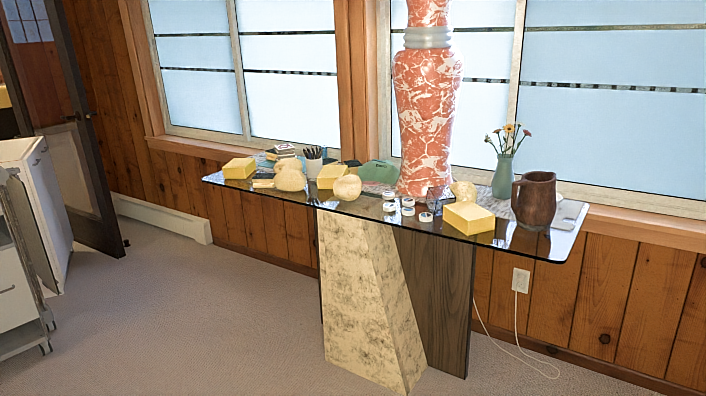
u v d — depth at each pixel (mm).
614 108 1705
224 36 2659
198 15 2717
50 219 2637
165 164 3229
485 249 2073
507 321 2135
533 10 1744
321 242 1872
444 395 1874
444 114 1727
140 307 2534
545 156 1898
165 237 3348
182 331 2324
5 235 2037
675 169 1663
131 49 2982
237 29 2632
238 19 2605
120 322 2414
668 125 1631
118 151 3514
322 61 2388
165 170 3254
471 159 2118
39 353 2208
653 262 1709
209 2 2635
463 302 1818
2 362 2158
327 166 2071
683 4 1499
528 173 1541
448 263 1795
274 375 2014
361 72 2107
